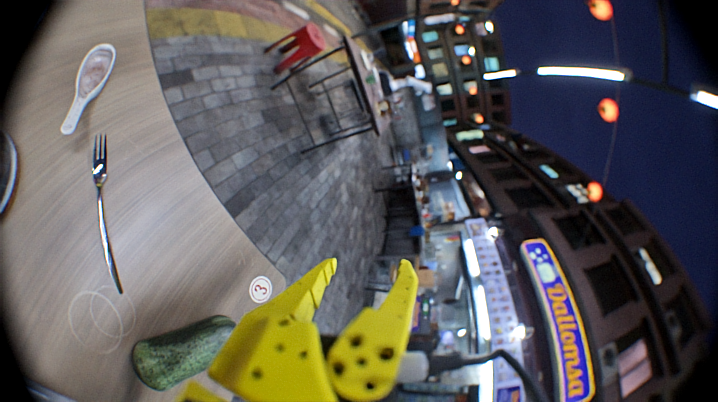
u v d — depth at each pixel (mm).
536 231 3791
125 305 51
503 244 4061
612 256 1632
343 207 2072
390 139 5901
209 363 95
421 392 3008
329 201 1793
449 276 7135
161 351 58
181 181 136
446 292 7550
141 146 82
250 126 925
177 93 434
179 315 108
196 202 155
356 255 2257
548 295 2281
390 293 79
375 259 2892
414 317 1943
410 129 6147
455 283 7175
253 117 942
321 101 1784
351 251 2137
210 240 169
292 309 67
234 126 812
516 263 3449
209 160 678
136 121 69
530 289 2776
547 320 1976
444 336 3314
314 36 900
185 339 88
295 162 1348
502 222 4638
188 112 524
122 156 61
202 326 115
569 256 2687
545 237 3306
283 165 1218
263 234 1002
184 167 139
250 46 798
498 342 2256
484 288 3301
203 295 145
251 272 221
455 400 2399
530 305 2512
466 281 4673
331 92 2031
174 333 85
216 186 724
